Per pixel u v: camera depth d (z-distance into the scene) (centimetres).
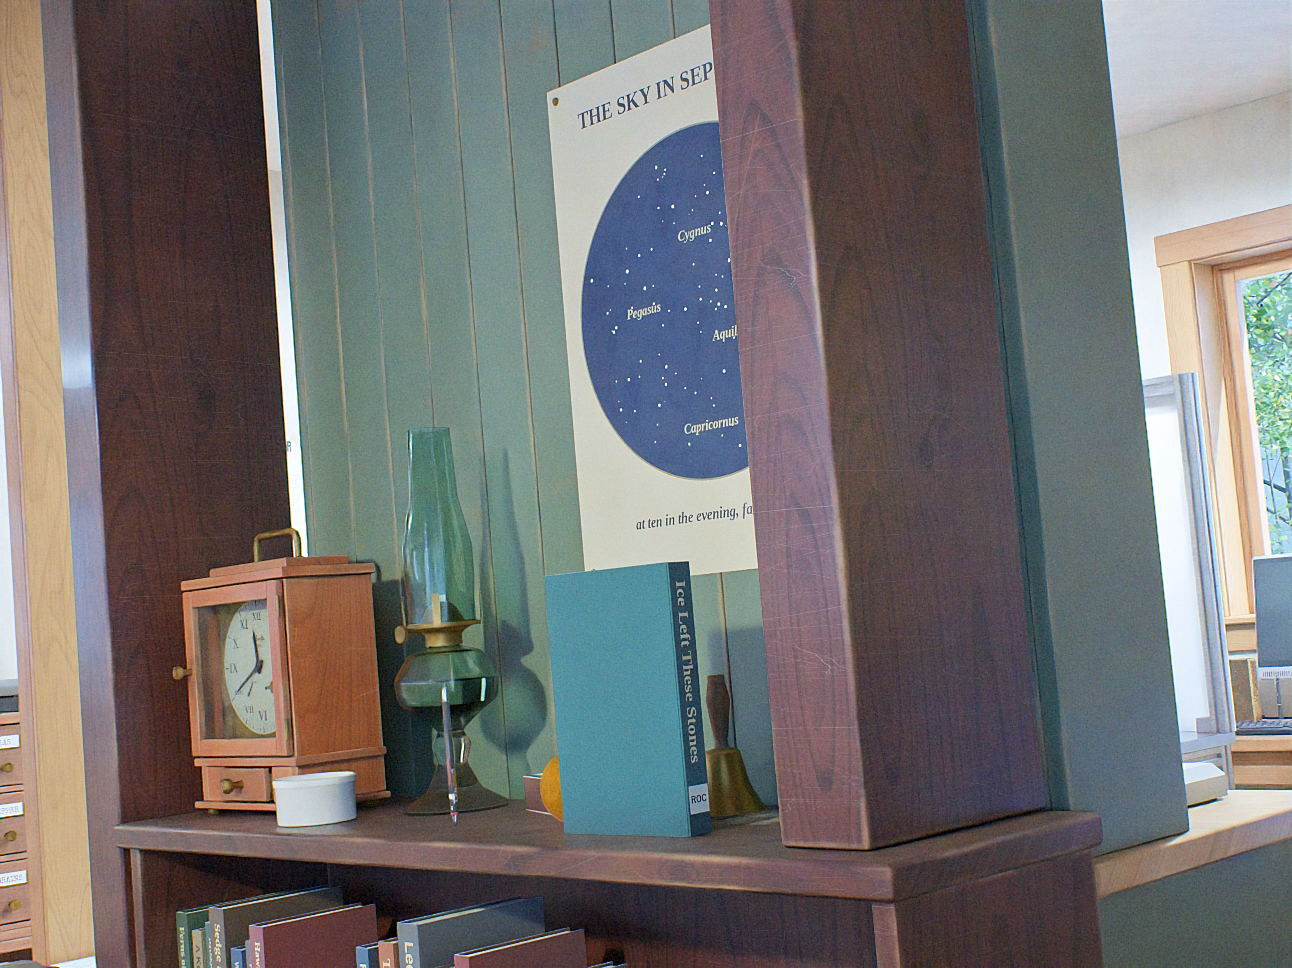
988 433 147.1
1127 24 409.5
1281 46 436.5
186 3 226.9
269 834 182.3
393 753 219.4
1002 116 154.1
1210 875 163.0
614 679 154.7
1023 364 152.4
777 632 136.6
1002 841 133.3
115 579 210.9
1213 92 472.8
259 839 183.2
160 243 220.3
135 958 207.2
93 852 212.5
